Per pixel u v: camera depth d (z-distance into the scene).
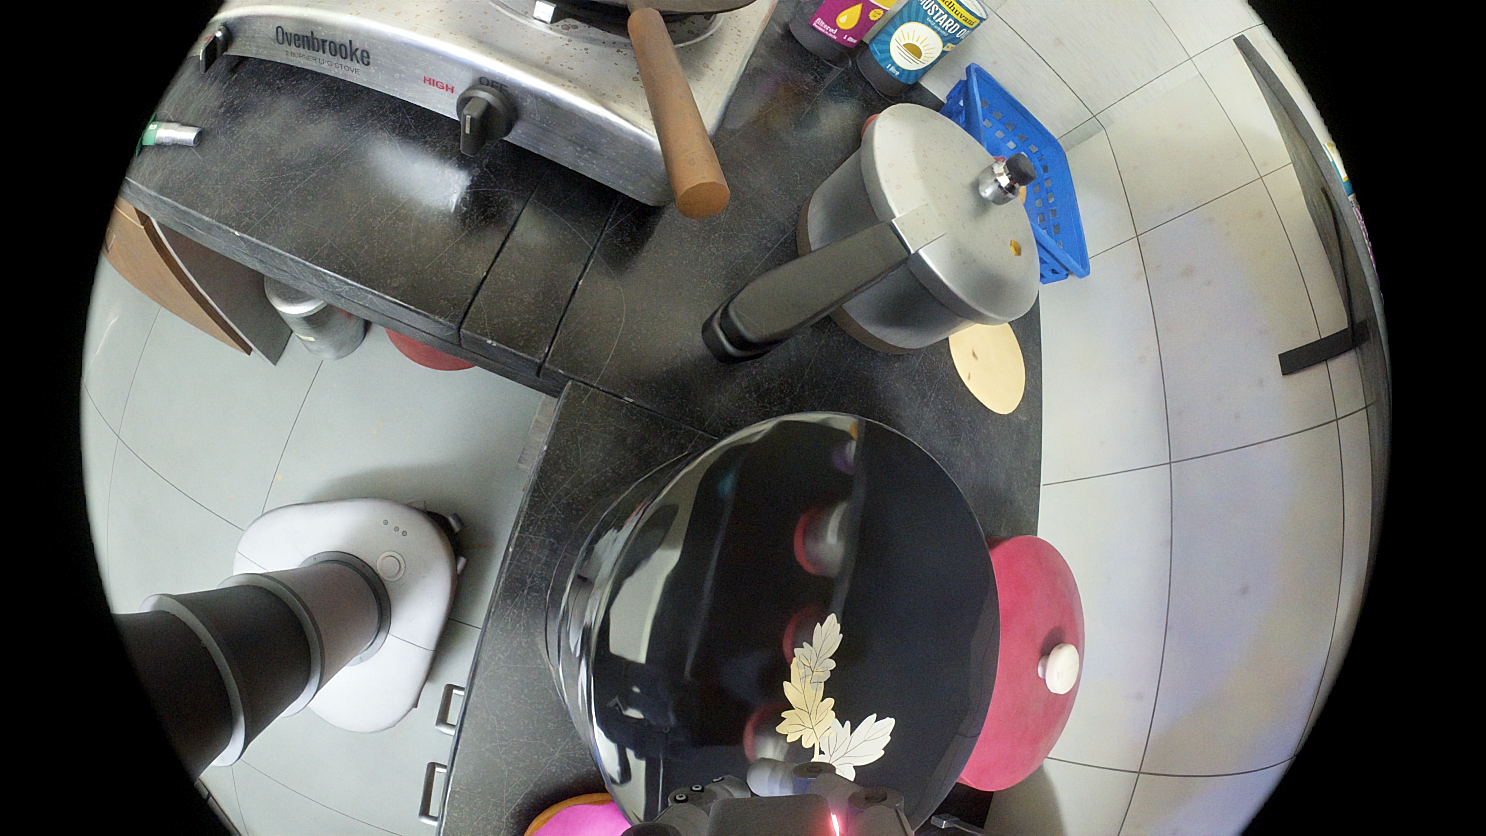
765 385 0.397
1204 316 0.406
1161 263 0.471
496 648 0.271
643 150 0.300
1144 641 0.364
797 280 0.270
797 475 0.175
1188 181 0.446
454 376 1.048
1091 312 0.554
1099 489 0.474
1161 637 0.350
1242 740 0.219
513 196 0.336
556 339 0.331
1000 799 0.412
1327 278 0.251
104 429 0.533
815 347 0.428
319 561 0.640
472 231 0.318
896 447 0.199
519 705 0.268
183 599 0.205
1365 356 0.159
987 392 0.521
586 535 0.209
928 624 0.187
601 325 0.347
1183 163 0.454
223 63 0.218
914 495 0.198
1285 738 0.164
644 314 0.364
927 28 0.477
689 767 0.135
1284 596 0.246
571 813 0.240
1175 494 0.391
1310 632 0.200
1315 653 0.182
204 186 0.219
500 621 0.276
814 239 0.416
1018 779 0.313
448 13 0.243
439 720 0.332
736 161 0.438
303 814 0.629
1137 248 0.508
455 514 0.895
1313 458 0.255
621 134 0.291
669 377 0.362
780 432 0.176
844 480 0.183
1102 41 0.469
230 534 0.738
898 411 0.457
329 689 0.600
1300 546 0.246
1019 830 0.372
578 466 0.320
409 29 0.229
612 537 0.165
